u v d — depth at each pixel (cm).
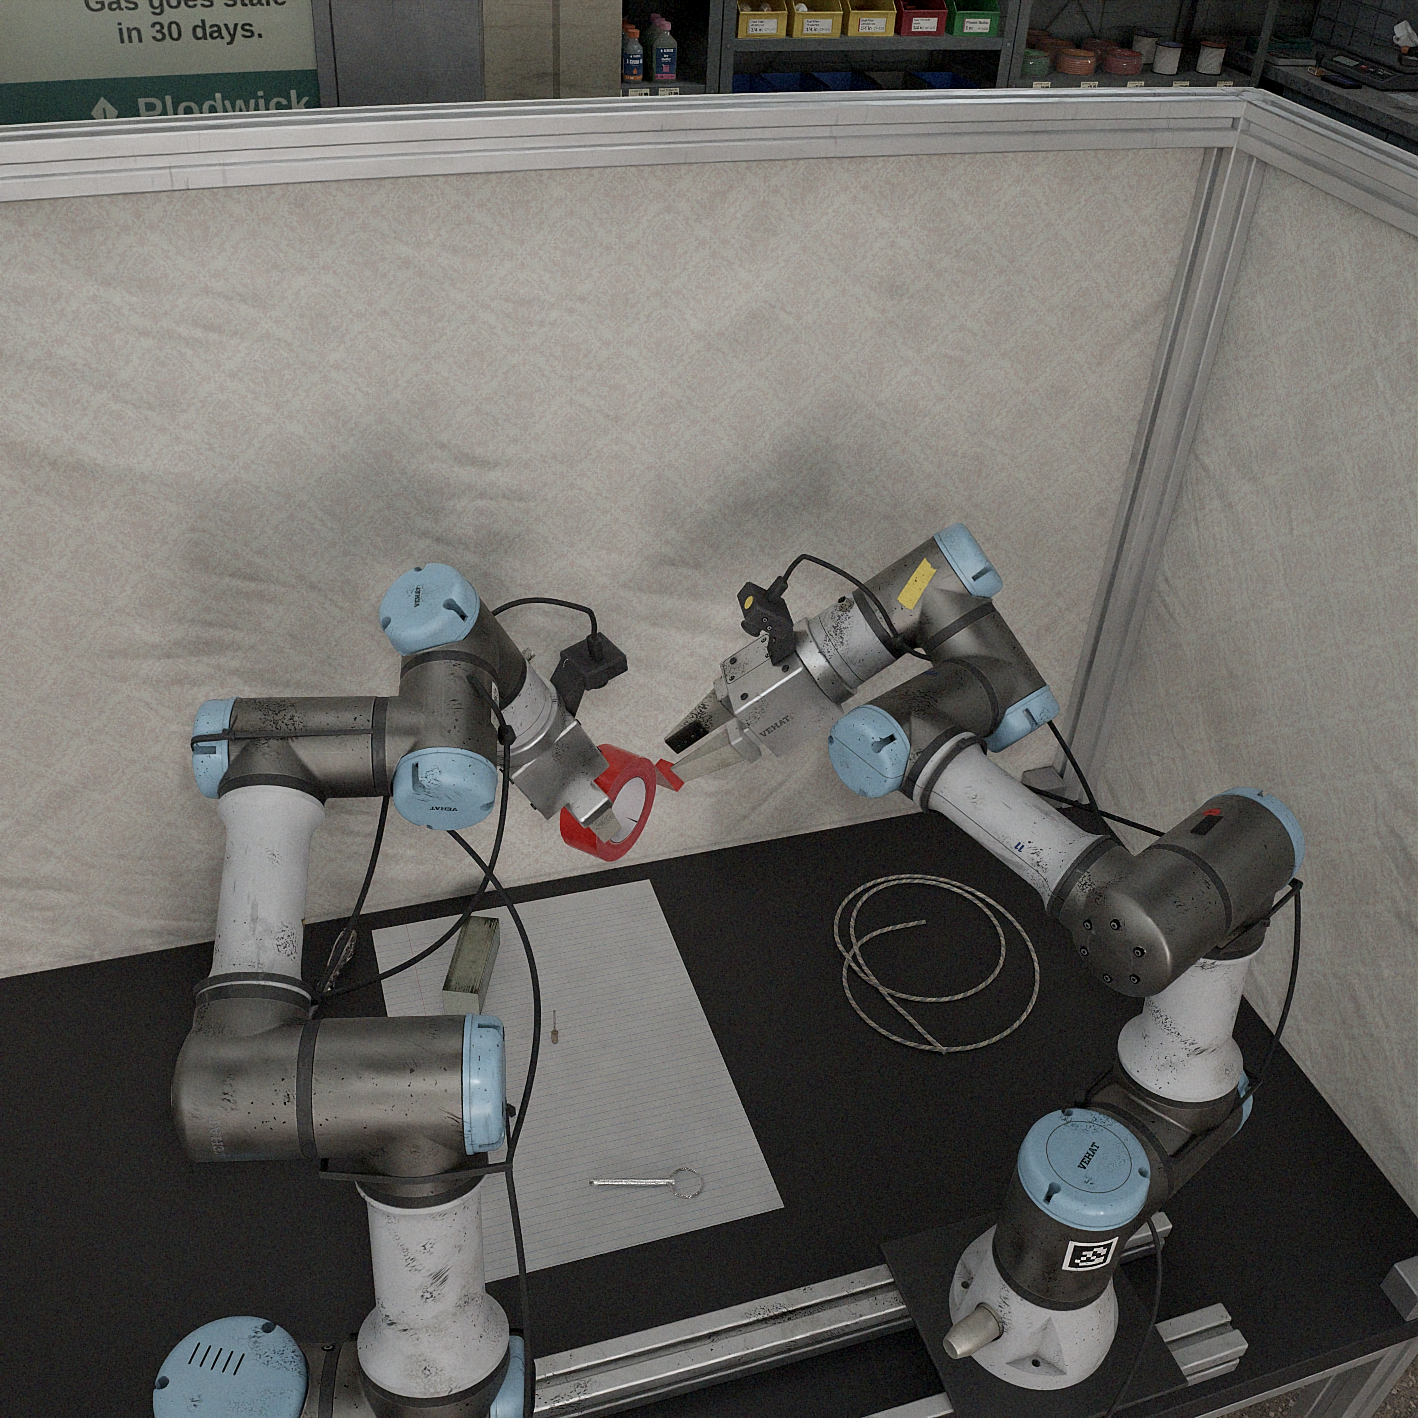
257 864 80.4
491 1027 77.0
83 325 103.0
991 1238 105.6
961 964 144.8
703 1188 122.1
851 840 159.2
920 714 96.7
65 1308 109.7
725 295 117.8
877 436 131.0
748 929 147.4
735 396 123.8
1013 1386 104.2
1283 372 124.1
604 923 147.0
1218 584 137.6
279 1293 112.0
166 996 135.9
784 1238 118.6
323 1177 75.2
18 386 104.1
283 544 118.7
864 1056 134.7
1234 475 132.7
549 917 147.2
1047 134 113.7
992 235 122.1
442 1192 75.7
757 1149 125.6
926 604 103.7
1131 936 85.0
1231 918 88.4
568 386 118.3
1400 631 115.3
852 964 143.2
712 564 133.8
